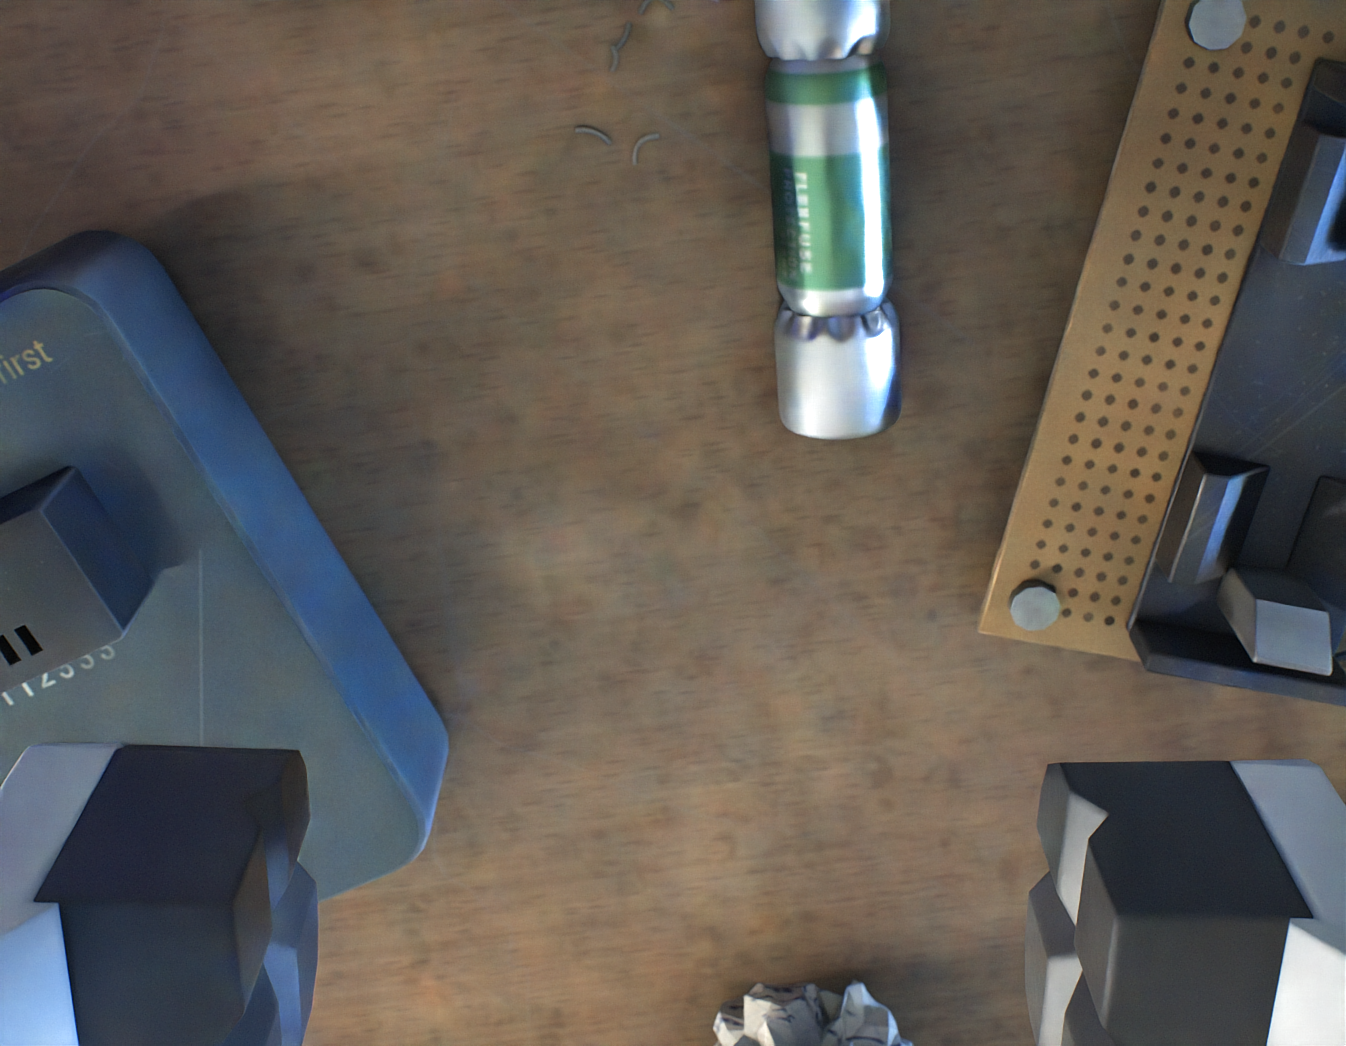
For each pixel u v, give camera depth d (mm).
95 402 179
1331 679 196
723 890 229
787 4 173
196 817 92
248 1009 93
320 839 199
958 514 208
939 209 194
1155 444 194
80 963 87
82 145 191
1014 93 189
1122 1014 88
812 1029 222
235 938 86
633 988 235
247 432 196
